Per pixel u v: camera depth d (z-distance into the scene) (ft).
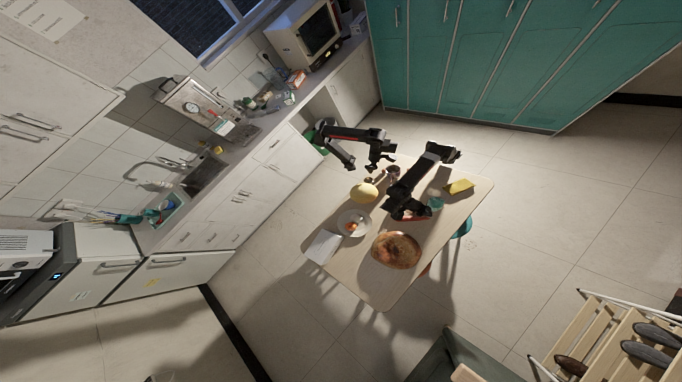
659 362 2.252
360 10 5.414
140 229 4.638
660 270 3.222
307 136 6.664
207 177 5.360
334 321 4.652
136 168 4.441
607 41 2.770
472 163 5.113
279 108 4.749
